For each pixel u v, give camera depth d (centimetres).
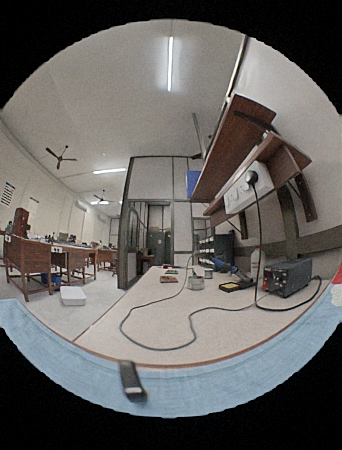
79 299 118.7
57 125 153.9
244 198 35.6
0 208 96.6
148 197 297.3
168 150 311.7
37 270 92.5
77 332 59.3
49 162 267.5
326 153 10.7
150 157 332.2
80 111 148.0
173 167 323.1
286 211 36.0
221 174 83.6
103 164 349.3
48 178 315.9
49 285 109.8
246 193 34.2
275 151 22.1
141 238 522.9
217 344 10.8
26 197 213.8
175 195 300.4
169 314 23.0
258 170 26.9
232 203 43.9
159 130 243.3
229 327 14.8
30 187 227.3
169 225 689.0
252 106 28.6
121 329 14.6
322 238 16.8
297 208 31.2
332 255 11.4
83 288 188.5
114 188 514.8
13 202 154.2
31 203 241.4
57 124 151.2
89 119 178.1
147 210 692.3
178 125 228.6
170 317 21.5
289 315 10.0
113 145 276.8
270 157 24.9
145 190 302.3
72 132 196.0
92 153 290.8
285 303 14.9
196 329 16.1
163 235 621.8
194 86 129.5
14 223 75.0
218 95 140.3
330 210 14.1
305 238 25.1
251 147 52.9
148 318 20.7
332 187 12.0
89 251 260.3
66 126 170.5
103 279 293.6
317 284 12.6
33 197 249.0
